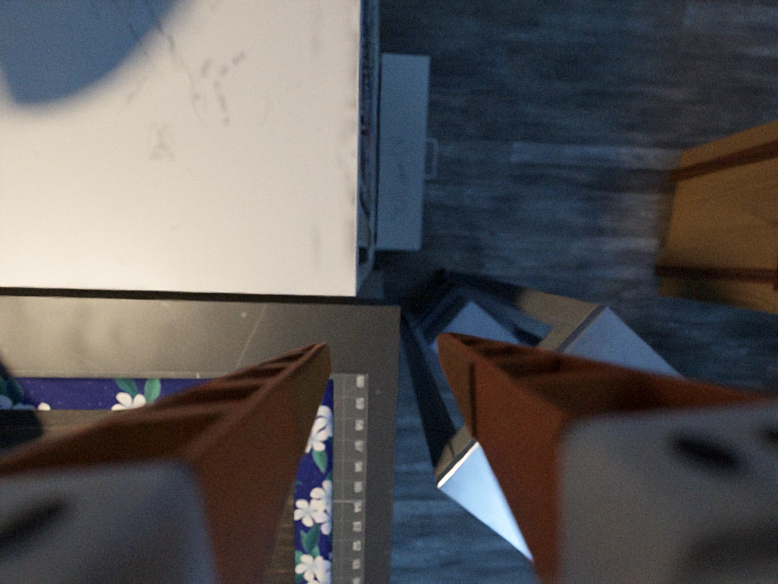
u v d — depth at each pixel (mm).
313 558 340
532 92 1146
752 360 1353
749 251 977
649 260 1264
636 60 1148
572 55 1134
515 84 1139
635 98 1167
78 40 232
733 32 1150
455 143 1159
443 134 1152
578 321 369
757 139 967
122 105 240
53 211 249
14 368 295
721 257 1055
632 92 1164
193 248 258
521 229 1219
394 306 305
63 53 233
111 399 303
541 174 1192
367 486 332
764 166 947
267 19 236
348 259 266
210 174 250
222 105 243
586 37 1128
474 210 1199
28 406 300
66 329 292
